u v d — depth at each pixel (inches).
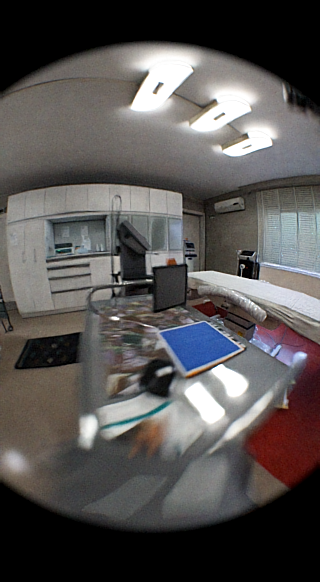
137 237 40.09
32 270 72.14
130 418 7.32
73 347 54.66
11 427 12.98
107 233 97.21
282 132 18.25
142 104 21.98
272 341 50.13
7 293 83.19
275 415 18.72
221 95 13.68
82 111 21.90
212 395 8.81
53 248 91.88
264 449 11.02
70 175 72.07
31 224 64.85
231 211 115.03
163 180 98.30
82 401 7.50
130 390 9.83
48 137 29.69
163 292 24.39
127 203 87.32
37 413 21.66
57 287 81.92
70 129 30.25
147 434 2.86
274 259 84.26
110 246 90.90
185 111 26.55
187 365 12.18
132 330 19.19
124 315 23.75
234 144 38.92
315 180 32.23
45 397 28.04
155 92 16.64
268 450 10.17
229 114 20.90
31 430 15.68
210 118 26.07
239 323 48.53
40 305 78.91
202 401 8.43
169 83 11.68
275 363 10.21
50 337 59.51
